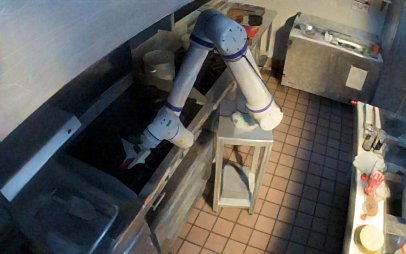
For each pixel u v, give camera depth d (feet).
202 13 4.035
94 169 4.621
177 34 8.500
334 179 8.565
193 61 4.368
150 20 1.190
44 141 3.224
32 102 0.733
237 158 9.283
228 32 3.588
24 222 4.032
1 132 0.645
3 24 0.548
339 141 9.883
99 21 0.897
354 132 10.265
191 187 6.147
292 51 10.473
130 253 4.507
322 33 10.307
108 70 6.556
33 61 0.691
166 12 1.289
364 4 9.718
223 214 7.714
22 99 0.693
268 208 7.842
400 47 8.091
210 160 7.729
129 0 1.005
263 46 13.304
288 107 11.349
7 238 3.738
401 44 8.004
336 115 11.035
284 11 11.682
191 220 7.562
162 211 5.420
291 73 11.107
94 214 4.629
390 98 9.488
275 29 12.455
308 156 9.339
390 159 5.936
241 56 3.994
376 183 4.316
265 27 10.174
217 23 3.710
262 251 6.834
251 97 4.727
